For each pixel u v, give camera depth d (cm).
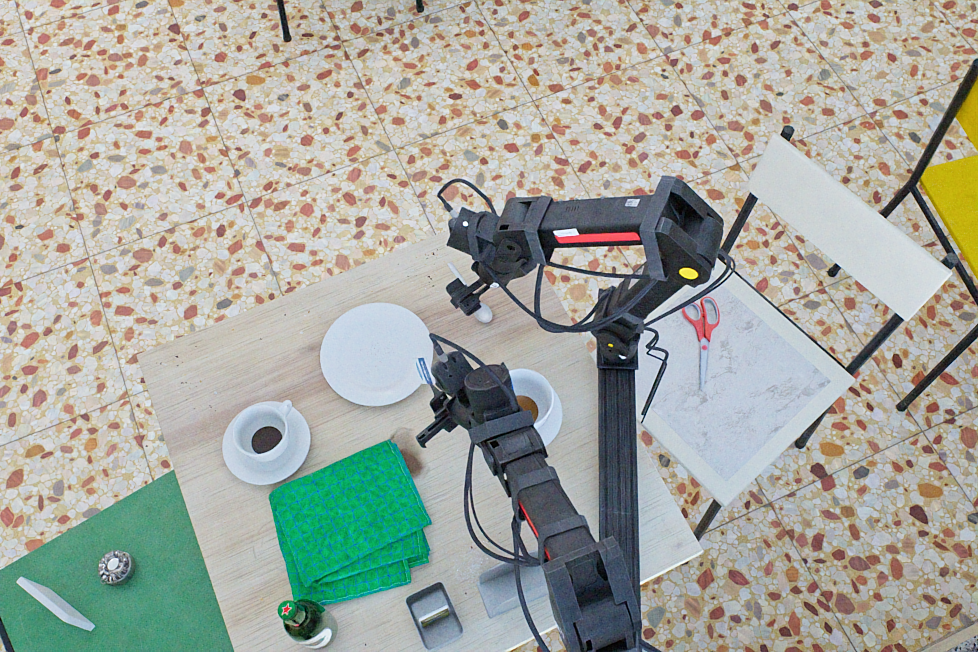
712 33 283.1
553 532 101.0
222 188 256.8
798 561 211.4
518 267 146.0
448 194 256.2
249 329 154.8
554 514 103.8
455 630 133.1
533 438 115.4
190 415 147.9
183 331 237.0
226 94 271.7
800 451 223.2
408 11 286.7
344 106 269.9
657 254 113.6
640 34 282.8
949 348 235.7
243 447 141.8
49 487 218.6
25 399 228.5
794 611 206.5
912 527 215.0
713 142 264.6
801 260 247.1
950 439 224.7
